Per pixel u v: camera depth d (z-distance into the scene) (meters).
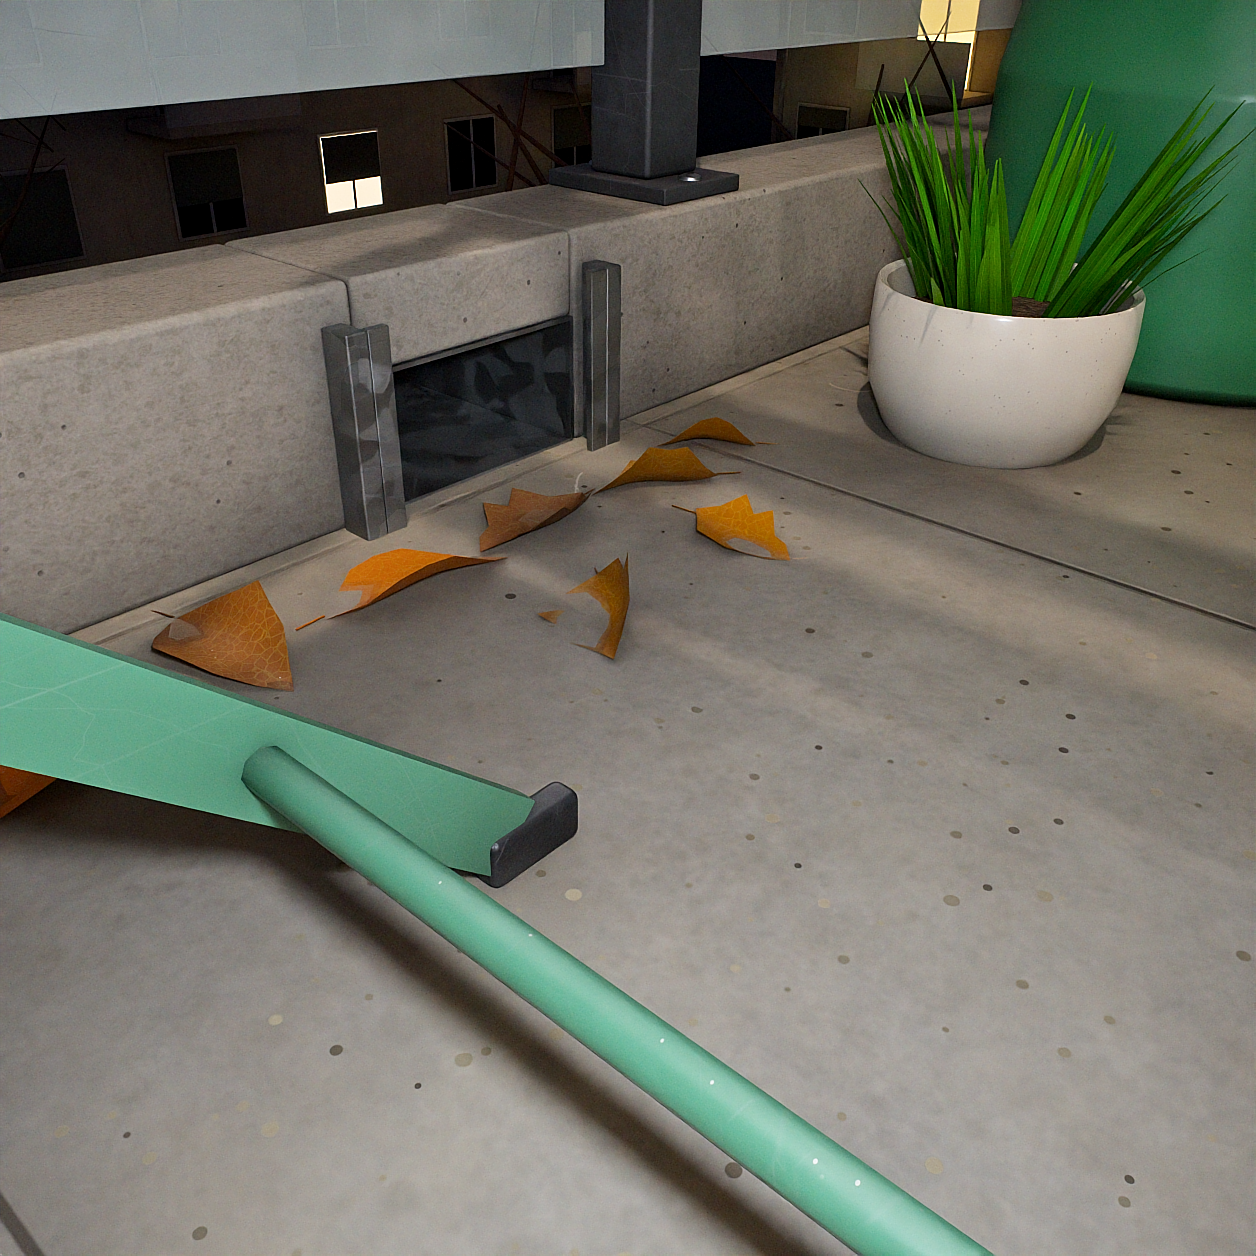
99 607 0.408
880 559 0.463
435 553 0.458
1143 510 0.506
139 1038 0.259
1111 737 0.361
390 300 0.455
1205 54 0.550
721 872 0.307
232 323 0.408
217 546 0.436
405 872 0.196
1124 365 0.523
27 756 0.188
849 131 0.792
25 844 0.313
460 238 0.499
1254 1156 0.237
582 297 0.535
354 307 0.445
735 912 0.294
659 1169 0.233
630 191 0.574
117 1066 0.252
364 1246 0.218
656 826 0.322
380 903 0.295
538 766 0.345
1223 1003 0.271
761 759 0.349
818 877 0.306
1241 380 0.606
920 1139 0.239
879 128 0.559
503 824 0.293
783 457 0.553
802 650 0.403
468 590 0.437
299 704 0.371
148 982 0.272
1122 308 0.546
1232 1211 0.226
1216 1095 0.249
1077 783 0.341
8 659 0.180
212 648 0.394
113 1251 0.217
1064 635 0.414
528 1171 0.232
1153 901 0.300
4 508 0.371
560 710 0.370
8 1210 0.223
